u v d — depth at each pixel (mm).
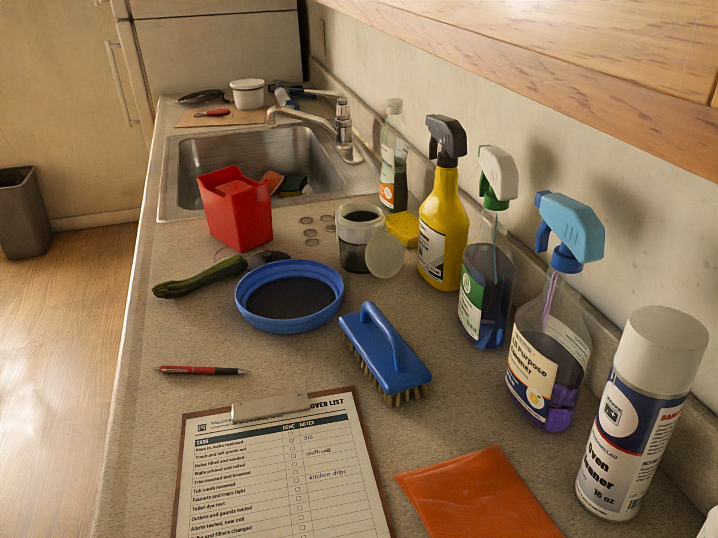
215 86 2202
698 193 517
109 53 2072
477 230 954
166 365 759
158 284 883
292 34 2180
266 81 2247
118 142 2973
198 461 623
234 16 2089
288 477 602
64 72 2729
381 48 1359
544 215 576
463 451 631
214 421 674
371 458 622
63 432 1844
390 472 609
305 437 649
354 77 1654
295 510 567
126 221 3204
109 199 3122
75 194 3055
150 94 2165
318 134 1647
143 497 590
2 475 1701
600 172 646
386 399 698
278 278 951
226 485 595
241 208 988
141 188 3139
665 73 142
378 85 1434
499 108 849
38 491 1648
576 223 530
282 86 1978
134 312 882
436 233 865
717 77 129
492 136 886
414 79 1177
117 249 2935
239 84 1852
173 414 692
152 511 575
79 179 3018
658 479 592
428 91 1113
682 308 559
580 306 699
